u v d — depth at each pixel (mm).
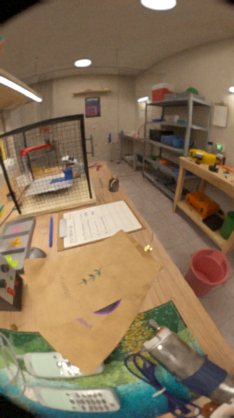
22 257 268
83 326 168
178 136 1724
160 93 1705
